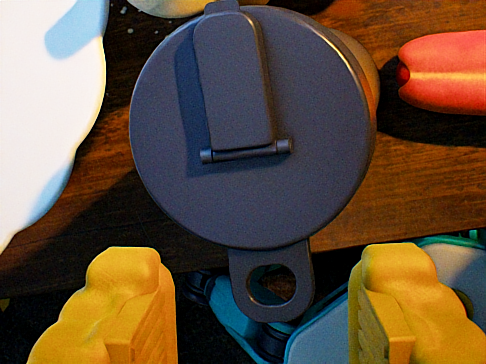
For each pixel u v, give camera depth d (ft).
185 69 1.317
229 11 1.266
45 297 5.323
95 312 0.709
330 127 1.275
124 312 0.690
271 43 1.288
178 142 1.324
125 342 0.645
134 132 1.338
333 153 1.275
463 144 1.876
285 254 1.310
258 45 1.260
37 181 1.629
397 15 1.894
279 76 1.287
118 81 2.033
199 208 1.321
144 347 0.682
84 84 1.601
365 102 1.265
